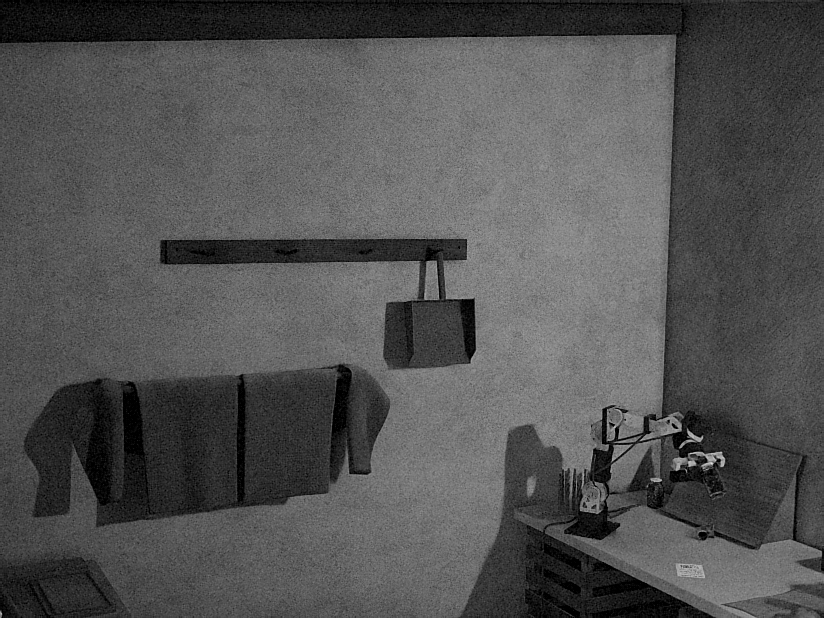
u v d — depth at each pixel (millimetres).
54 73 2920
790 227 3431
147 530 3158
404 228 3450
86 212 2993
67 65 2933
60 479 3030
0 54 2853
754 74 3546
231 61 3140
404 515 3551
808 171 3358
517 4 3503
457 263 3552
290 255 3260
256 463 3167
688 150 3840
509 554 3759
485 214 3583
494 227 3604
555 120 3675
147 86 3037
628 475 3970
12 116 2881
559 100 3675
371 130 3365
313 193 3296
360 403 3286
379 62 3356
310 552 3407
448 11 3391
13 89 2876
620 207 3837
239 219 3197
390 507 3524
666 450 4000
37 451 2994
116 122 3007
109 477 2980
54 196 2950
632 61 3800
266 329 3268
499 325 3650
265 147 3212
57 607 2669
